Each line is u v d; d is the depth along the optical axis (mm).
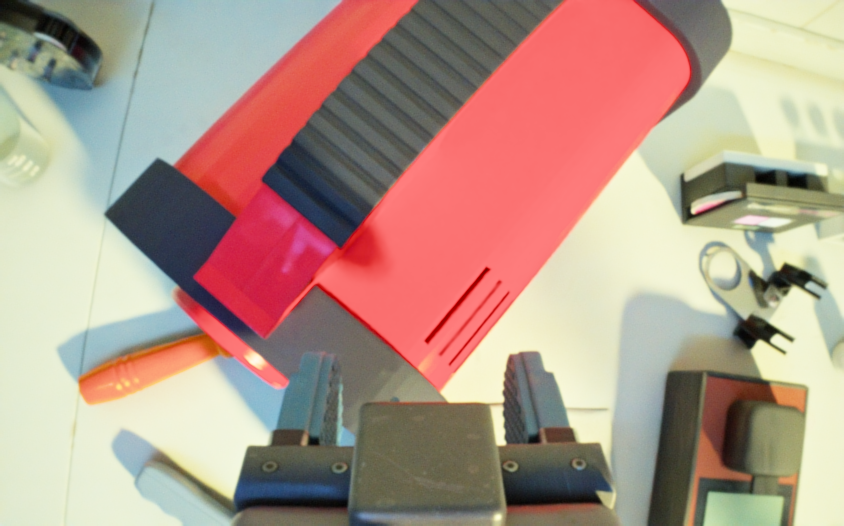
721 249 571
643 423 543
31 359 470
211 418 487
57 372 472
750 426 465
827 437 572
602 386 542
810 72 627
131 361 459
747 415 469
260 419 493
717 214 528
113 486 467
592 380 541
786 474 465
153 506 470
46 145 487
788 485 495
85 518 460
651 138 582
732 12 561
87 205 493
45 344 473
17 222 482
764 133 605
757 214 521
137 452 474
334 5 550
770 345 530
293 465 169
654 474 539
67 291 482
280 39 538
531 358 222
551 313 543
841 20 550
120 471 470
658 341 556
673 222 574
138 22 520
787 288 562
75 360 476
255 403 495
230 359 496
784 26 569
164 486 450
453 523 131
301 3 546
